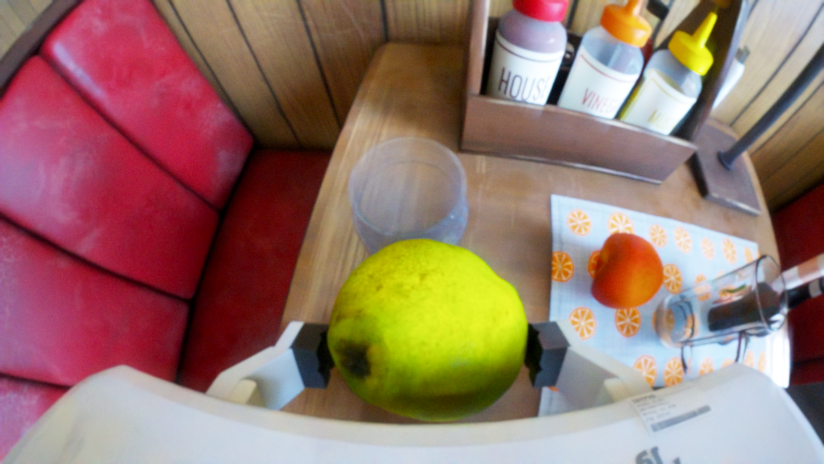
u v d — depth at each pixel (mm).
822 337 218
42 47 143
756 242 263
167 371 469
